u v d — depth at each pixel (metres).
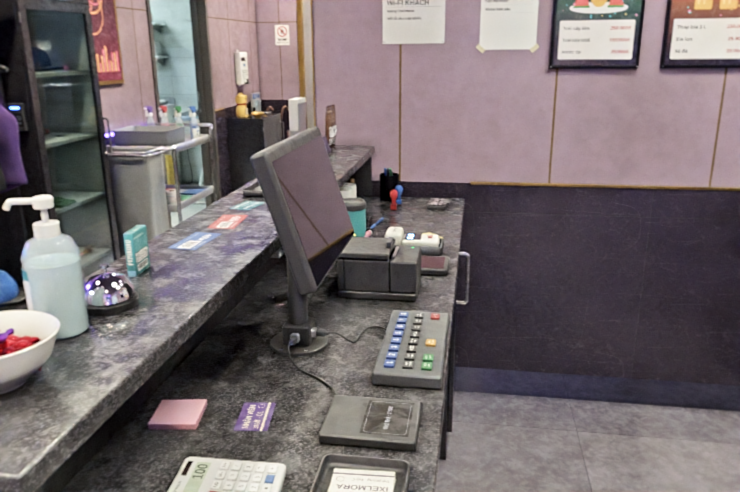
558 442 2.564
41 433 0.681
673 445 2.538
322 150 1.370
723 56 2.388
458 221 2.284
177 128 4.200
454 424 2.693
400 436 0.992
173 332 0.923
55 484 0.896
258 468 0.922
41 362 0.764
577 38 2.450
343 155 2.432
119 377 0.797
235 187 6.438
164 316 0.978
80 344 0.887
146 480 0.925
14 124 2.721
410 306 1.538
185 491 0.871
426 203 2.552
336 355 1.296
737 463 2.426
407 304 1.550
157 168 3.954
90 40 3.310
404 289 1.554
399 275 1.546
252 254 1.269
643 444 2.547
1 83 2.873
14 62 2.860
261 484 0.893
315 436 1.026
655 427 2.659
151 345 0.882
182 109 7.385
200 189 4.690
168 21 7.126
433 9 2.512
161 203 4.023
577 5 2.418
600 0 2.401
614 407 2.809
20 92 2.896
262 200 1.721
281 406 1.113
